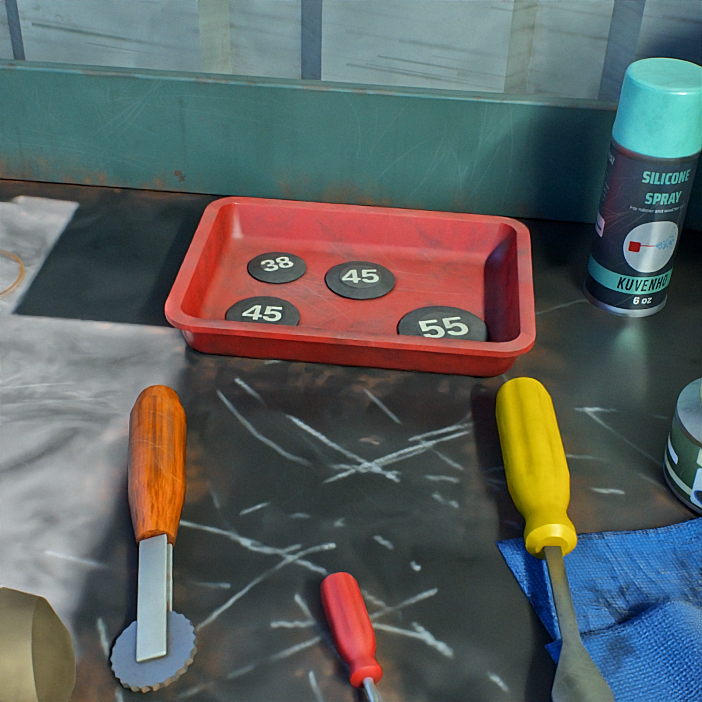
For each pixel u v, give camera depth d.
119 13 0.825
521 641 0.486
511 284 0.688
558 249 0.757
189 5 0.816
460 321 0.671
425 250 0.736
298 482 0.563
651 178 0.637
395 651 0.480
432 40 0.814
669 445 0.564
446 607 0.500
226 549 0.525
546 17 0.818
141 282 0.708
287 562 0.519
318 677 0.468
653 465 0.582
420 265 0.729
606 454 0.588
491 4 0.794
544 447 0.547
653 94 0.611
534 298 0.707
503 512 0.550
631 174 0.642
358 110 0.750
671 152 0.626
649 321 0.690
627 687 0.464
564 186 0.768
